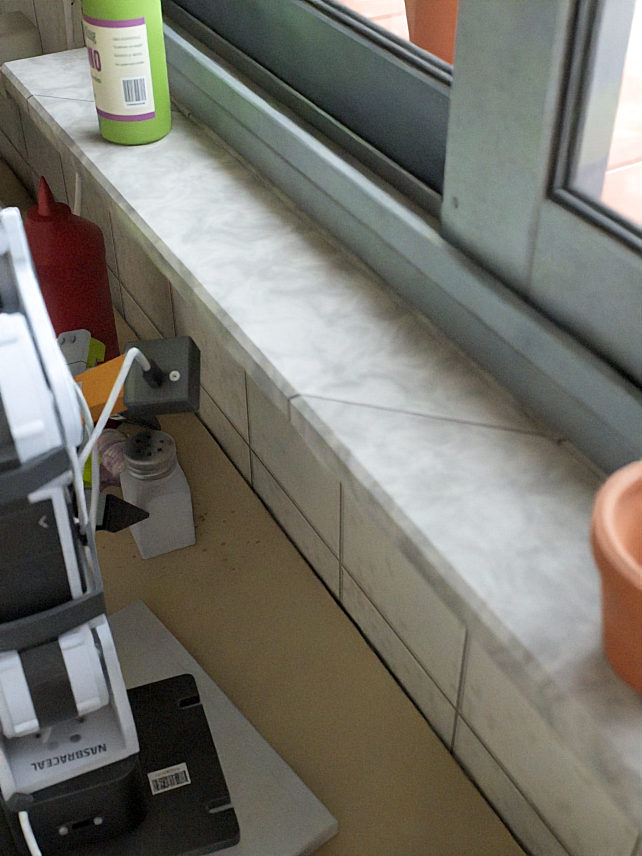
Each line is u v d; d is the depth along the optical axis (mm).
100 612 568
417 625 703
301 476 807
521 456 460
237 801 672
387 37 588
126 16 644
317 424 481
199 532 873
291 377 504
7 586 526
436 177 567
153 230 613
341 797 688
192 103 727
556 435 472
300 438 783
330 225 601
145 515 809
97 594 555
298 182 620
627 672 361
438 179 566
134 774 621
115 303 1140
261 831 656
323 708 740
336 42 614
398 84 571
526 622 390
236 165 676
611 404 430
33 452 428
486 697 646
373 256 568
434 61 556
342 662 771
